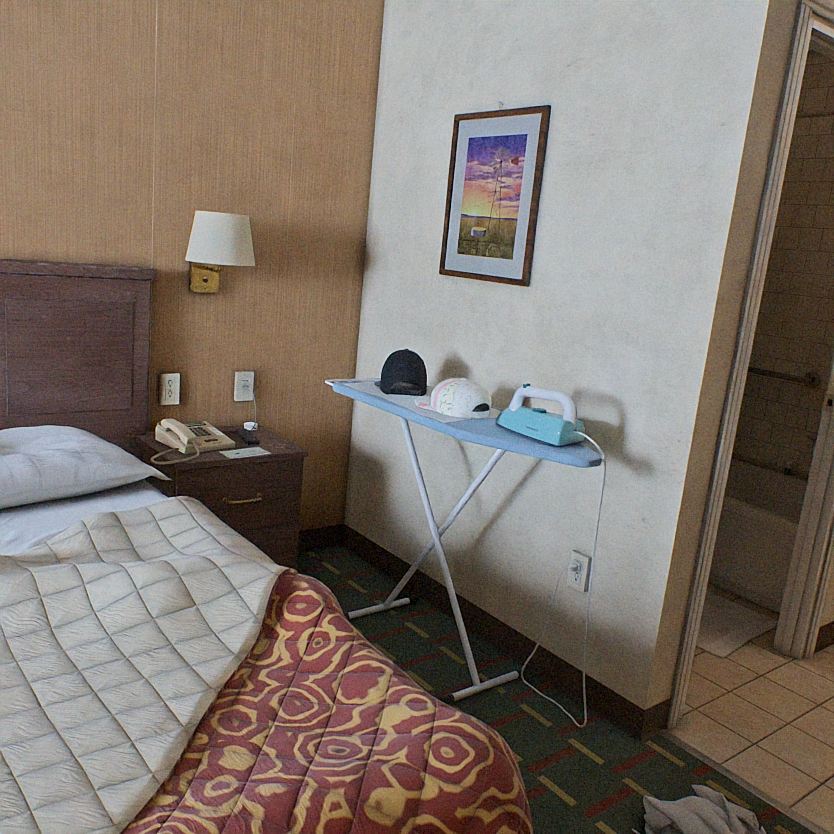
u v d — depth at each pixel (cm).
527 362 259.4
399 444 319.0
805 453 388.6
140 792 108.2
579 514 245.7
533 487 260.8
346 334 333.7
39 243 253.9
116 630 146.9
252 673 141.8
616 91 225.1
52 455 219.4
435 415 242.4
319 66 298.4
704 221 205.8
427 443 304.4
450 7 278.7
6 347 250.5
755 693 264.9
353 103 310.7
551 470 253.9
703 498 223.5
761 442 406.3
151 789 109.0
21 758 113.1
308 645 149.8
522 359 261.2
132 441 282.9
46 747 115.8
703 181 205.3
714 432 218.9
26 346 253.9
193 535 190.3
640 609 229.5
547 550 257.5
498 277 265.0
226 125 282.0
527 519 263.9
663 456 220.1
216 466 265.4
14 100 240.6
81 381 266.9
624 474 231.1
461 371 285.9
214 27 271.6
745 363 218.4
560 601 254.3
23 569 159.6
